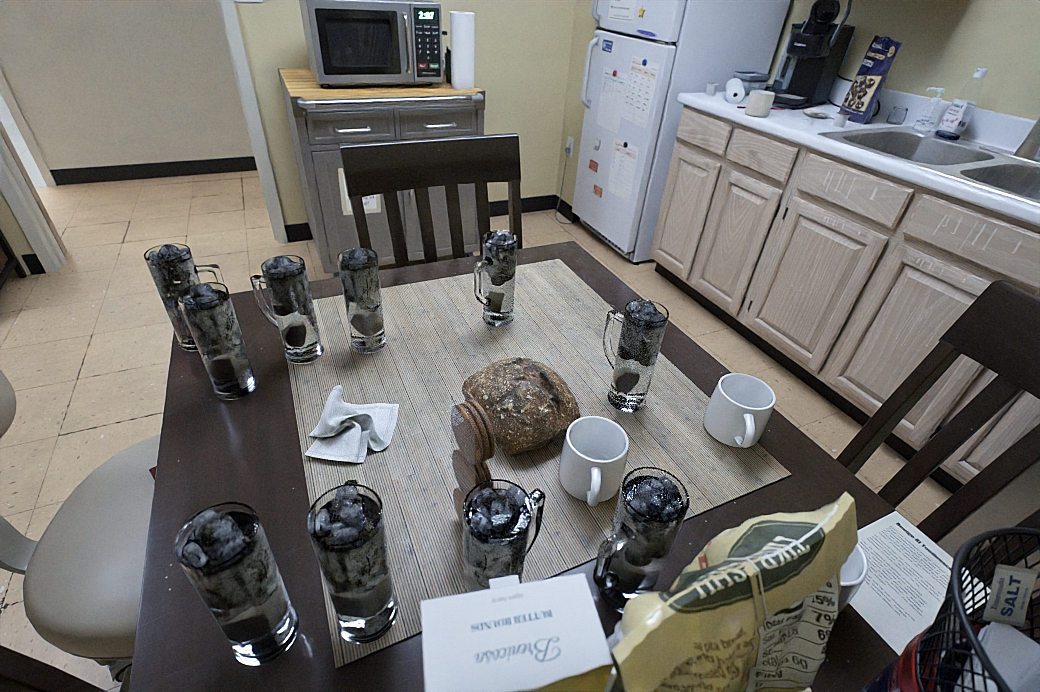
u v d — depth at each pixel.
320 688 0.496
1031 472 1.172
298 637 0.531
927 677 0.397
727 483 0.722
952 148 1.820
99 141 3.337
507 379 0.748
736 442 0.769
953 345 0.792
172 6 3.123
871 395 1.802
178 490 0.666
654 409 0.837
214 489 0.670
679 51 2.265
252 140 2.582
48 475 1.561
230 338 0.749
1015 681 0.387
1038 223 1.298
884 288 1.676
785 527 0.396
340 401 0.782
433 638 0.315
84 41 3.048
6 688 0.458
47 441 1.666
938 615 0.416
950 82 1.914
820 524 0.386
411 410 0.804
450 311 1.037
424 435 0.763
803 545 0.371
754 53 2.436
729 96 2.173
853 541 0.405
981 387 1.504
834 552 0.386
